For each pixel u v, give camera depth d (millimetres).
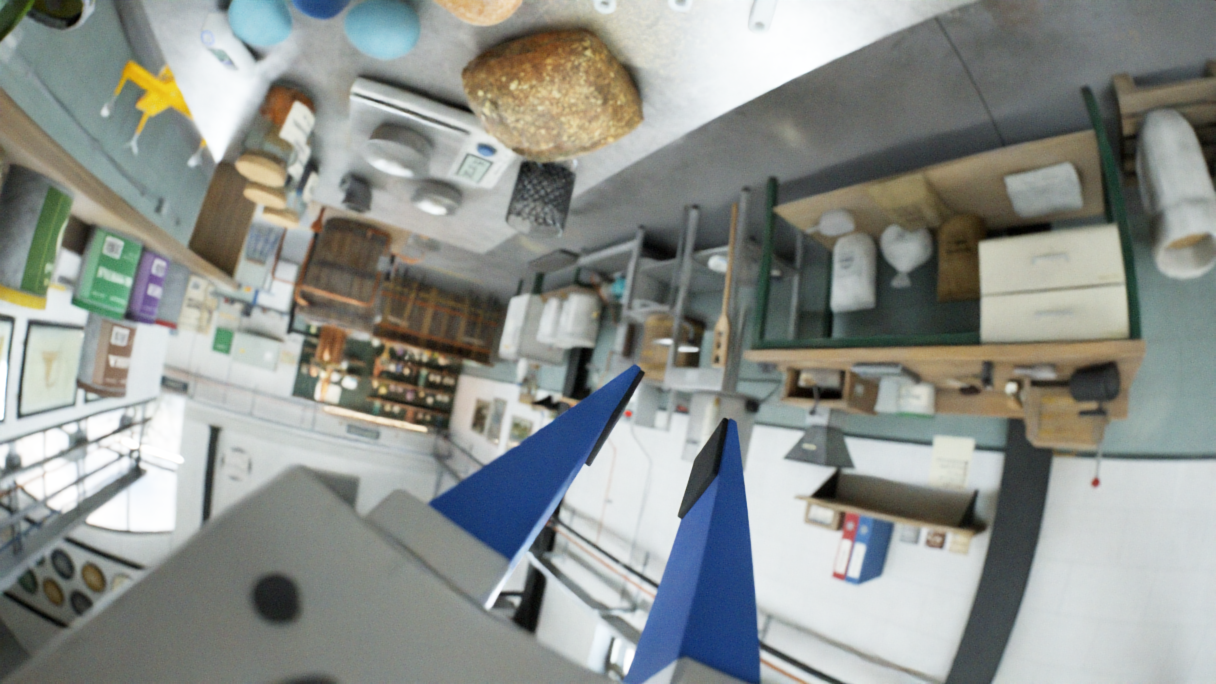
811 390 1993
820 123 1600
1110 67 645
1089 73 729
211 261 760
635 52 387
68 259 1314
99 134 1289
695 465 153
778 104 1570
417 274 6060
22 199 152
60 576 4023
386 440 8134
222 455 6517
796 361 1765
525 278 5145
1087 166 918
